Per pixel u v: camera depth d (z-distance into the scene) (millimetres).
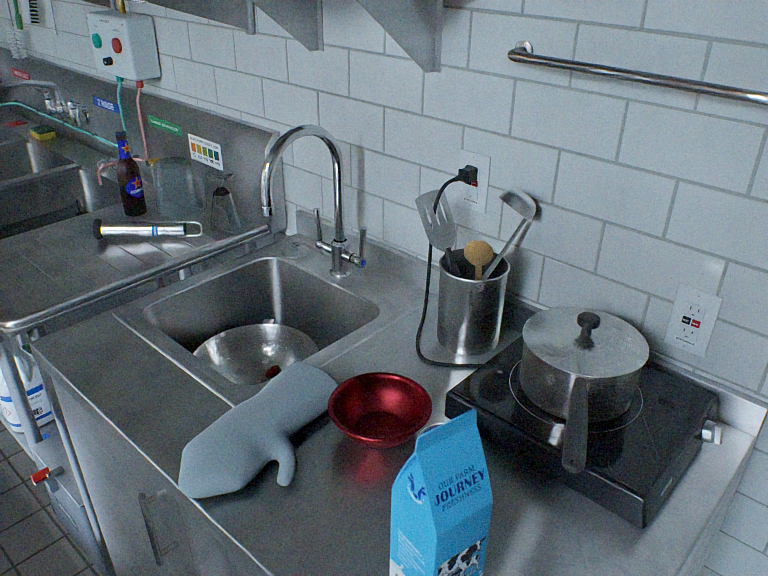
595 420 939
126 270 1475
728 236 950
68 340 1228
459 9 1118
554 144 1090
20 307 1330
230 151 1670
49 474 1690
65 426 1452
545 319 1009
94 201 2133
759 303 954
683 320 1039
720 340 1017
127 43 1751
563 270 1173
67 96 2243
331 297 1446
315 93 1447
